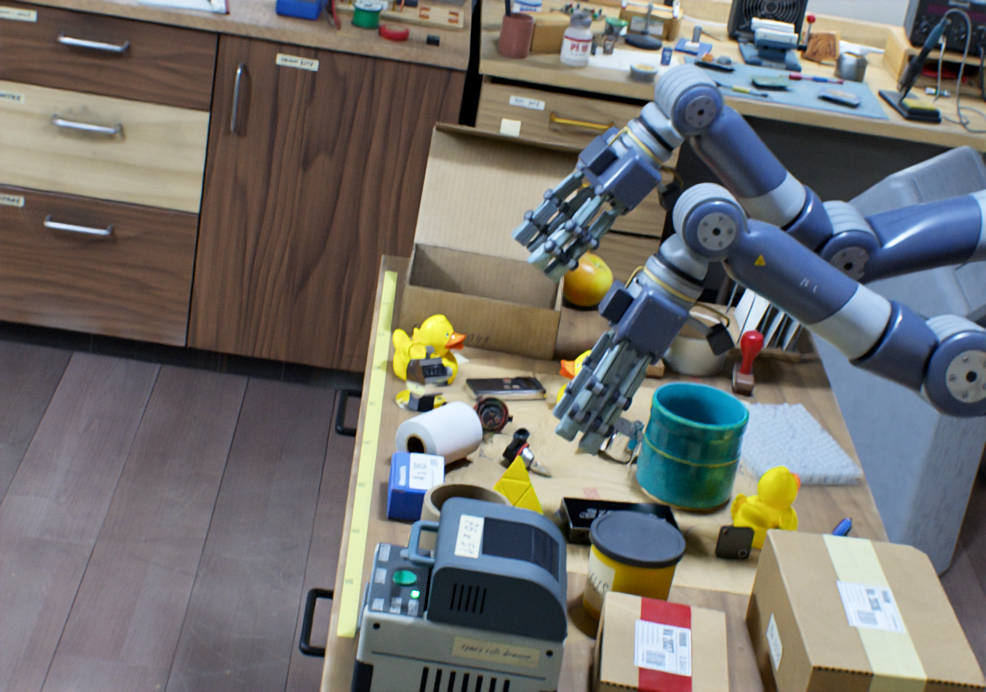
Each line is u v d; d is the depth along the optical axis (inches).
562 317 102.17
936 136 155.33
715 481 84.13
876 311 78.27
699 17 175.36
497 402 88.45
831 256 94.47
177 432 156.18
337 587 74.57
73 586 133.57
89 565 136.33
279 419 161.04
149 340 163.30
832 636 68.98
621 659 68.89
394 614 66.72
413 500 79.57
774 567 73.74
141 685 124.46
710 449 83.39
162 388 162.79
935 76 167.74
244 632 131.80
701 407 86.92
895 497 141.42
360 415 88.14
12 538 137.90
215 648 129.54
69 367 163.58
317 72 154.08
